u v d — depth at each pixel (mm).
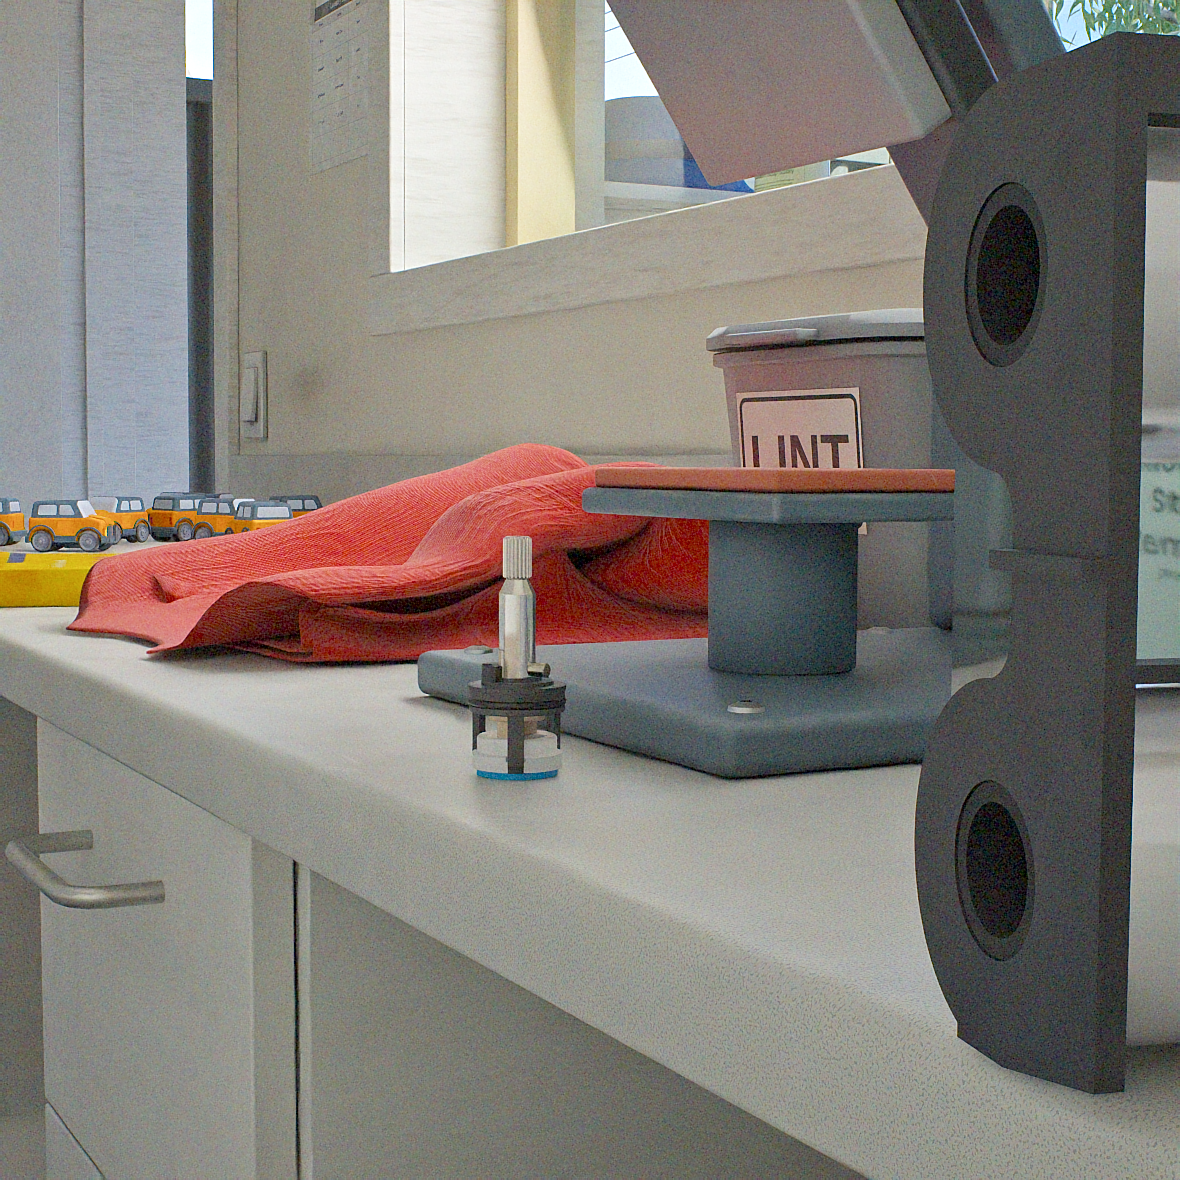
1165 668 303
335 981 730
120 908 896
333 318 2319
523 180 2144
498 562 918
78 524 1946
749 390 1126
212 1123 775
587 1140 787
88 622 1046
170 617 1033
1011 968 303
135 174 3664
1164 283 277
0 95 3472
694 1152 812
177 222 3708
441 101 2127
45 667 934
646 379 1654
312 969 726
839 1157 351
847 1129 349
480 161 2154
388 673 866
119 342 3650
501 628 585
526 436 1863
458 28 2131
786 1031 366
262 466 2509
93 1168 966
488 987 761
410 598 931
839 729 594
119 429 3661
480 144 2152
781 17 672
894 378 1024
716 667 717
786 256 1428
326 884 726
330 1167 734
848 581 709
